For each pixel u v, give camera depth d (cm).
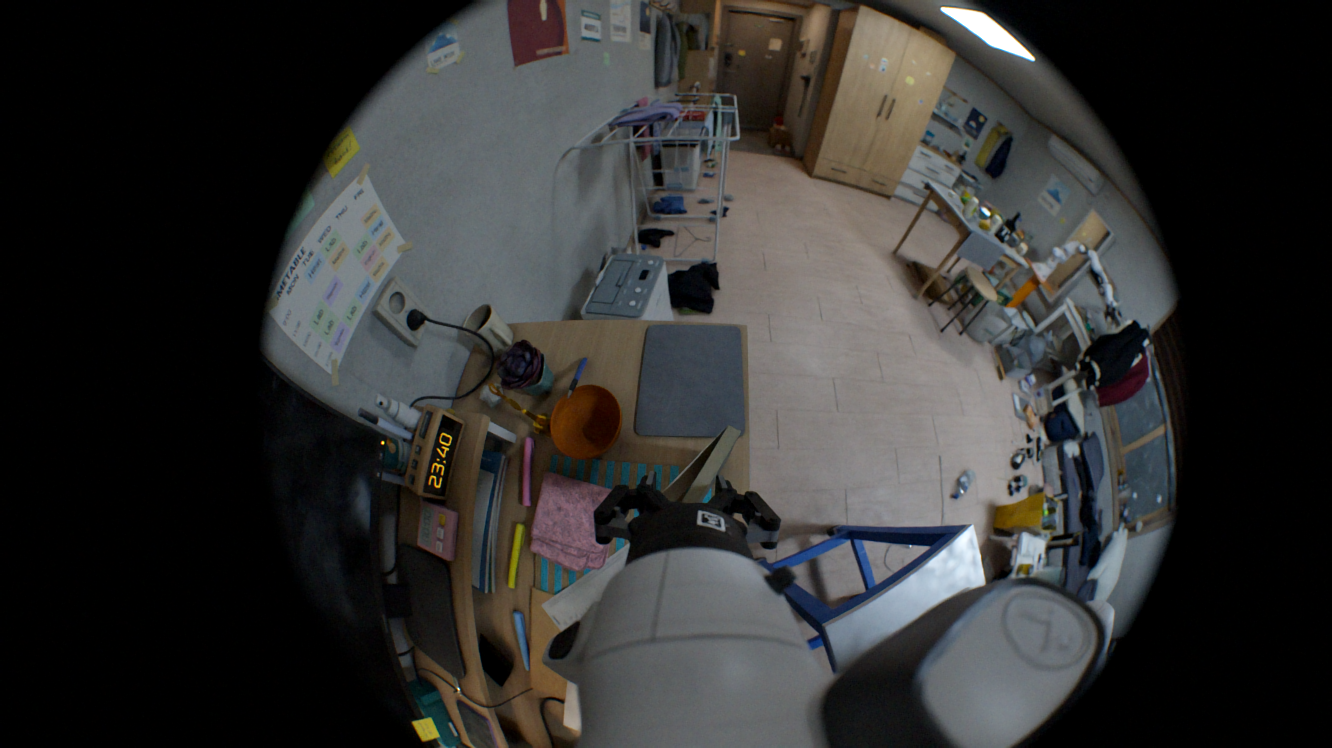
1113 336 55.7
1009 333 144.8
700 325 53.0
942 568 36.8
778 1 88.2
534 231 65.1
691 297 144.5
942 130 163.0
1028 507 84.6
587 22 27.9
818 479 115.3
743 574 9.3
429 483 23.2
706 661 5.1
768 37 153.6
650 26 66.9
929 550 42.0
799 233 183.1
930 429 128.7
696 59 149.5
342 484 9.5
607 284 86.0
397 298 23.9
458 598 21.1
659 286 92.7
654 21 66.4
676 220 179.0
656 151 124.8
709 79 176.7
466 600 21.6
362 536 10.7
